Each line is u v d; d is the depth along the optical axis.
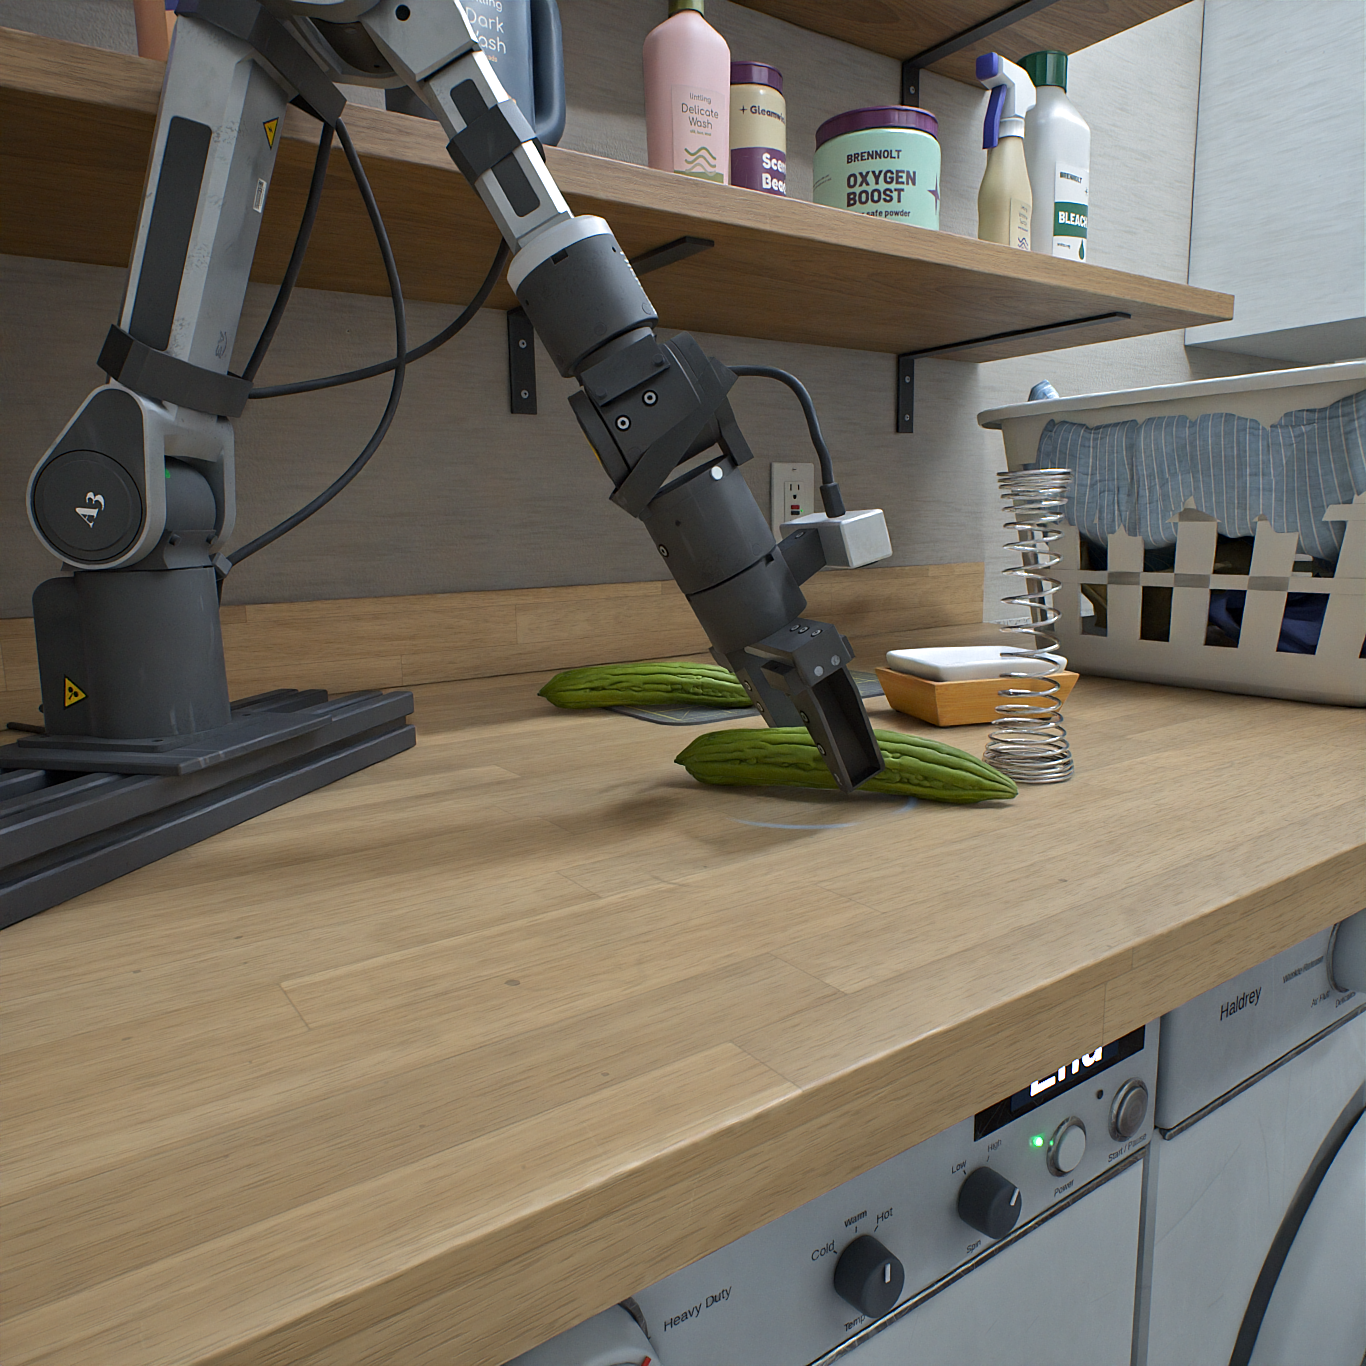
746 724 0.781
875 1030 0.311
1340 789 0.568
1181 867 0.448
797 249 0.814
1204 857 0.461
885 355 1.336
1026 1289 0.500
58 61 0.502
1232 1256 0.633
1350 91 1.490
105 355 0.497
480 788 0.606
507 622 1.053
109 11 0.806
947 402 1.415
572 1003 0.332
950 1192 0.444
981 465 1.473
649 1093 0.279
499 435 1.040
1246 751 0.662
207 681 0.541
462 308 1.001
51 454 0.489
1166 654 0.903
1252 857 0.459
